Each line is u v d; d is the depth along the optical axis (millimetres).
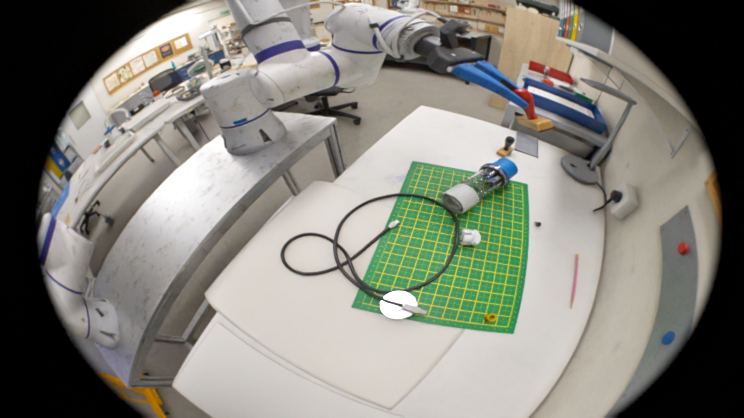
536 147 689
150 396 568
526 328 394
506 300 430
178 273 446
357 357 383
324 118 732
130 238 497
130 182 1815
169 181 617
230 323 416
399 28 224
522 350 367
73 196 758
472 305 430
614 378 167
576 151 726
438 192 583
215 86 418
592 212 541
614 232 464
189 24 1934
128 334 329
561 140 725
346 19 239
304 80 323
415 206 562
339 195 586
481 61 272
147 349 348
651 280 245
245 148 630
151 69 2304
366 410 311
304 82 326
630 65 116
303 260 497
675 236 209
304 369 367
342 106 1997
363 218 551
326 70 329
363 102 2205
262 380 343
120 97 2130
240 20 202
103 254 1298
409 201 570
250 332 407
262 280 472
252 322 420
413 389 341
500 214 543
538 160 654
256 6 179
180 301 1127
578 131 606
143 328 349
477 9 2189
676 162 219
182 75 2714
